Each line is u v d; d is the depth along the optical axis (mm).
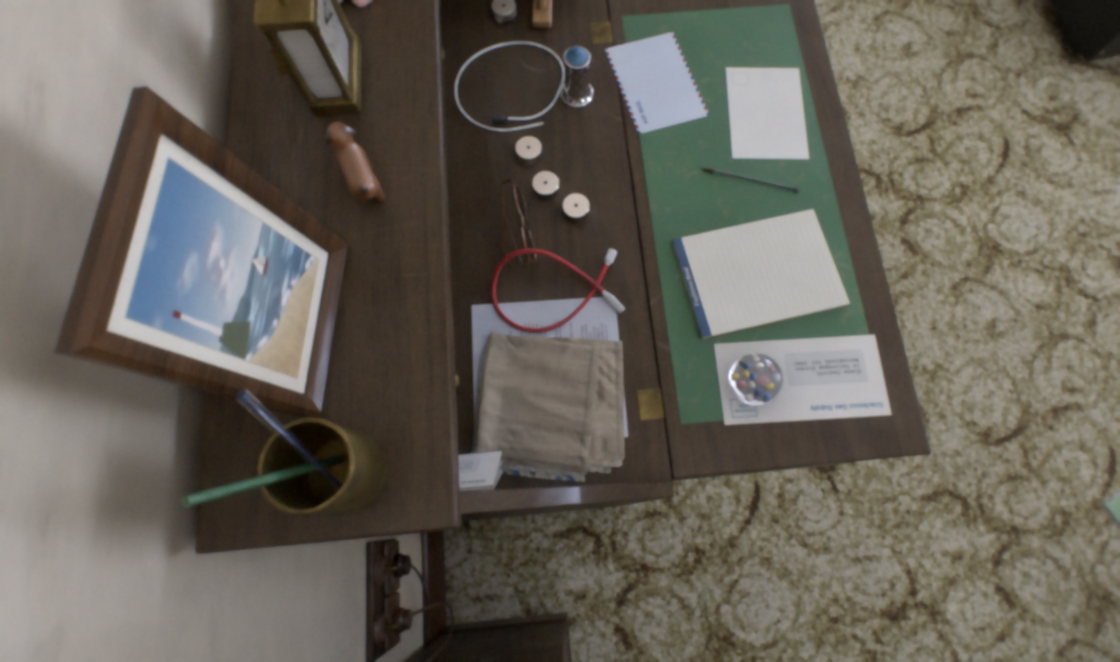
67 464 401
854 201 871
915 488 1496
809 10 968
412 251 562
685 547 1454
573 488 632
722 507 1481
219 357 417
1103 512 1481
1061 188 1737
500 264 810
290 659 681
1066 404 1558
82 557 406
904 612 1415
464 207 865
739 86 924
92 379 429
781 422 780
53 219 408
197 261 400
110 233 334
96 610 414
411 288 552
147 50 526
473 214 862
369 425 516
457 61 936
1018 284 1652
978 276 1658
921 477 1504
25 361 377
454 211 863
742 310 813
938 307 1632
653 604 1418
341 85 567
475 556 1447
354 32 632
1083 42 1788
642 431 775
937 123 1797
